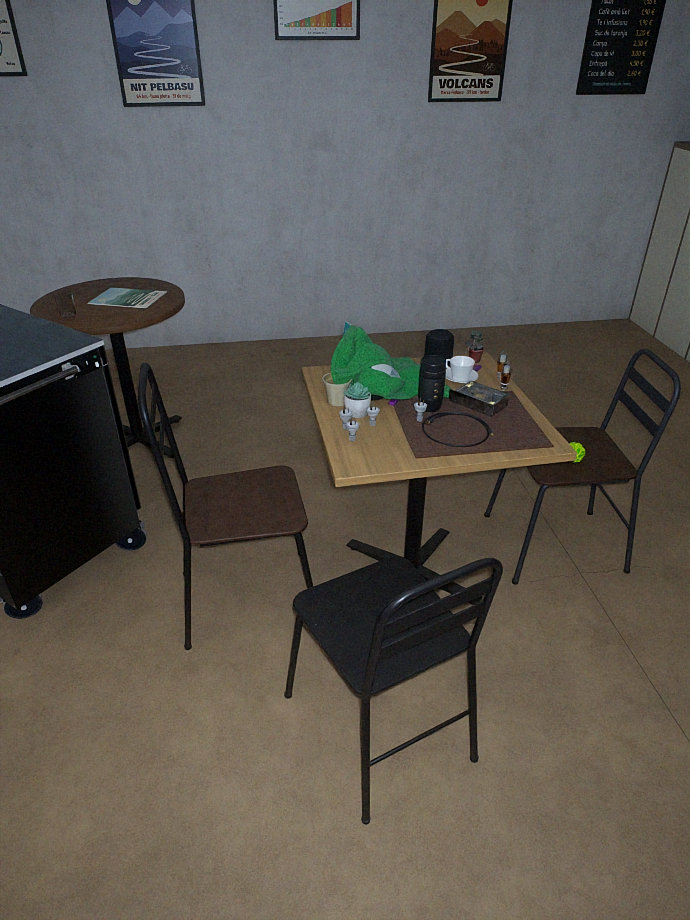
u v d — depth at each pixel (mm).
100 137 3502
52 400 1984
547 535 2631
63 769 1793
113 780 1767
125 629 2217
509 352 4139
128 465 2335
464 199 3986
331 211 3907
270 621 2248
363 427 1915
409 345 4232
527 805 1709
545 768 1796
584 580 2414
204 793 1737
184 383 3775
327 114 3606
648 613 2276
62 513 2155
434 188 3921
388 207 3944
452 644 1598
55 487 2097
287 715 1937
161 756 1827
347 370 2007
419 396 1969
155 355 4104
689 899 1520
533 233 4175
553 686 2022
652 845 1623
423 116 3686
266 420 3414
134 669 2077
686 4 3562
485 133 3787
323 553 2541
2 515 1966
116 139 3519
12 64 3254
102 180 3622
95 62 3308
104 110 3434
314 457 3116
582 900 1520
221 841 1633
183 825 1667
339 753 1835
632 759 1817
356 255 4082
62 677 2051
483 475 2988
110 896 1528
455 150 3816
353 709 1954
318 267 4089
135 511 2441
